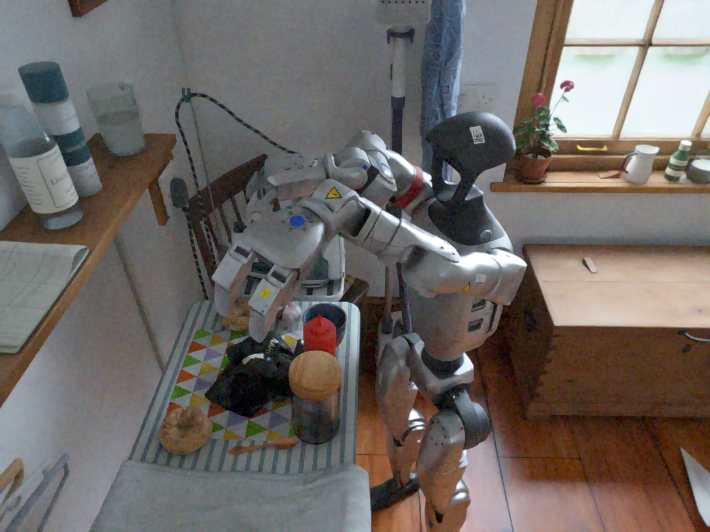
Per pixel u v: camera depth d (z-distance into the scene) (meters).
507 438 1.886
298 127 1.762
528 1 1.511
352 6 1.527
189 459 0.875
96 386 1.130
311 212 0.628
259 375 0.948
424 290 0.715
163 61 1.474
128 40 1.261
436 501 1.252
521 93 1.773
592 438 1.887
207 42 1.598
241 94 1.696
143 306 1.326
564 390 1.841
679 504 1.700
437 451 1.130
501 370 2.130
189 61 1.634
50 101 0.803
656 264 1.859
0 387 0.592
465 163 0.804
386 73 1.645
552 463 1.811
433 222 0.953
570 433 1.903
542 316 1.783
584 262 1.858
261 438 0.905
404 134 1.771
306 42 1.592
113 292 1.199
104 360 1.162
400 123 1.392
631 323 1.631
